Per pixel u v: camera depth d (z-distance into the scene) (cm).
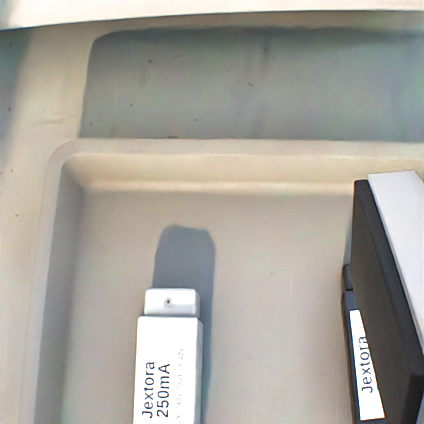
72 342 40.2
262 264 40.3
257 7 41.7
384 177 9.5
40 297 37.6
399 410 7.9
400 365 7.7
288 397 38.0
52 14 42.7
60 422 38.6
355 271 10.2
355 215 9.7
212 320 39.8
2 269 42.6
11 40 47.3
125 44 46.0
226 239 41.0
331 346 38.5
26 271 42.4
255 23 45.2
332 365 38.2
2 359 41.0
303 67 43.9
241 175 40.7
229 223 41.2
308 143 38.2
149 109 44.4
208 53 45.0
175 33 45.7
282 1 41.0
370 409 35.1
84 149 39.7
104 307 40.7
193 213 41.7
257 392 38.3
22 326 41.4
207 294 40.2
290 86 43.6
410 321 7.7
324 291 39.4
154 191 42.3
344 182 40.4
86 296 41.1
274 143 38.4
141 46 45.8
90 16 43.0
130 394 39.1
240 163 39.3
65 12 42.5
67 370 39.6
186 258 41.0
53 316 38.4
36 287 37.8
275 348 38.9
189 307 38.2
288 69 44.0
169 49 45.4
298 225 40.7
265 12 45.4
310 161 38.4
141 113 44.4
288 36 44.6
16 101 45.8
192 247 41.1
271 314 39.4
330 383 38.0
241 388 38.5
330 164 38.6
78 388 39.6
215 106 43.9
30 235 43.0
